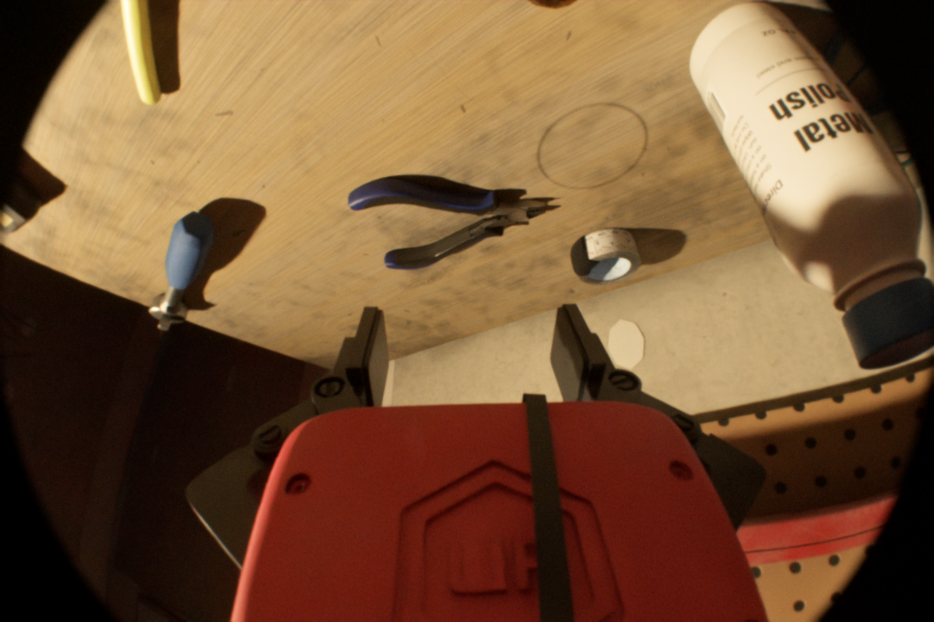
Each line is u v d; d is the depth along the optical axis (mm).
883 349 103
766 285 315
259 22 171
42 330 1063
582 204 286
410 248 327
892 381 222
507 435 93
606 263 341
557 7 129
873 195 106
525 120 225
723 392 308
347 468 86
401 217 296
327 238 316
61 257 323
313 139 233
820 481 230
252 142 233
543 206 288
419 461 87
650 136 234
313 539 73
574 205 287
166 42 174
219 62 187
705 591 64
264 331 466
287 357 740
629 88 206
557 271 363
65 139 214
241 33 175
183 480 838
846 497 216
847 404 236
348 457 88
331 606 63
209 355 994
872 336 106
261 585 66
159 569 775
